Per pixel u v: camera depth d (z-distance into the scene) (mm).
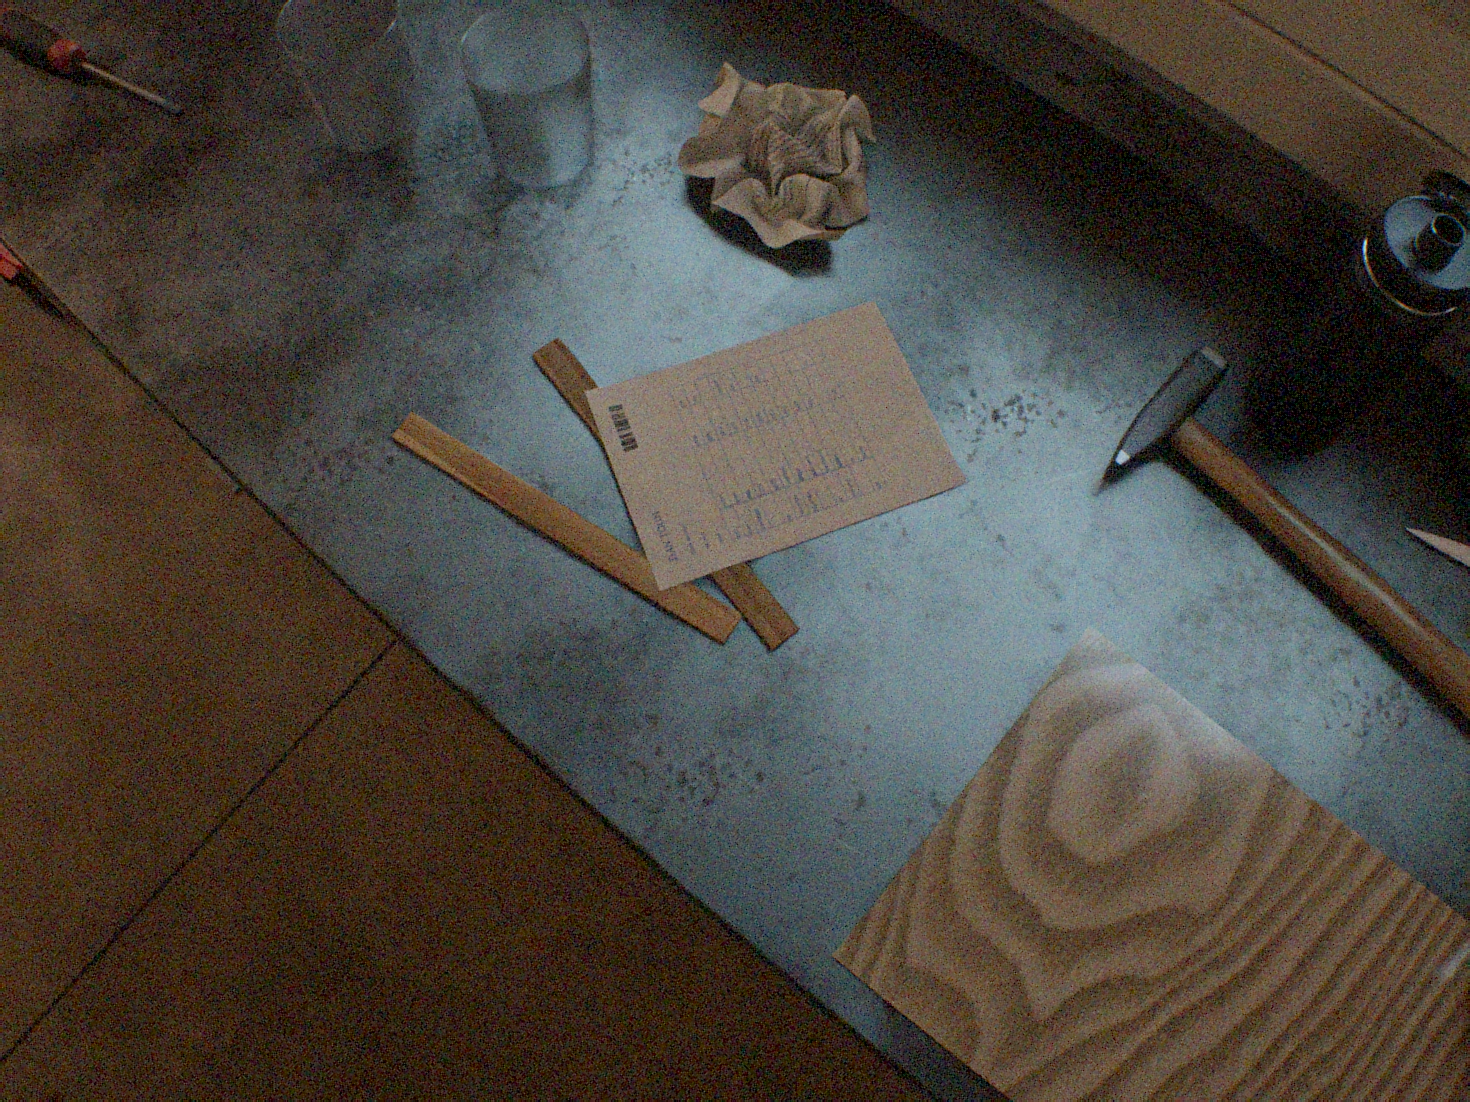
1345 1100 611
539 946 1488
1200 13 758
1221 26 754
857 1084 1427
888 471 763
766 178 845
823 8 925
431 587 729
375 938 1485
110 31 918
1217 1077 619
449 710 1608
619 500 754
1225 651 720
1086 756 692
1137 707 704
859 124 849
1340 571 718
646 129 872
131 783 1554
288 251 826
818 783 687
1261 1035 627
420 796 1561
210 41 910
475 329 802
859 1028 633
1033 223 844
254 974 1461
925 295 817
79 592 1662
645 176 854
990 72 901
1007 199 852
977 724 701
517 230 834
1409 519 758
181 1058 1413
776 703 705
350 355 793
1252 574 741
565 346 793
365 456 763
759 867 667
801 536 745
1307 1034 627
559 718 699
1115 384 793
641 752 692
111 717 1590
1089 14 827
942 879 663
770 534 745
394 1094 1408
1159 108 817
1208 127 799
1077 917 655
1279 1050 624
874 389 786
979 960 646
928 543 746
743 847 672
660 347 798
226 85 891
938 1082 621
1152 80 813
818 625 724
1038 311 814
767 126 818
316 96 885
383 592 727
